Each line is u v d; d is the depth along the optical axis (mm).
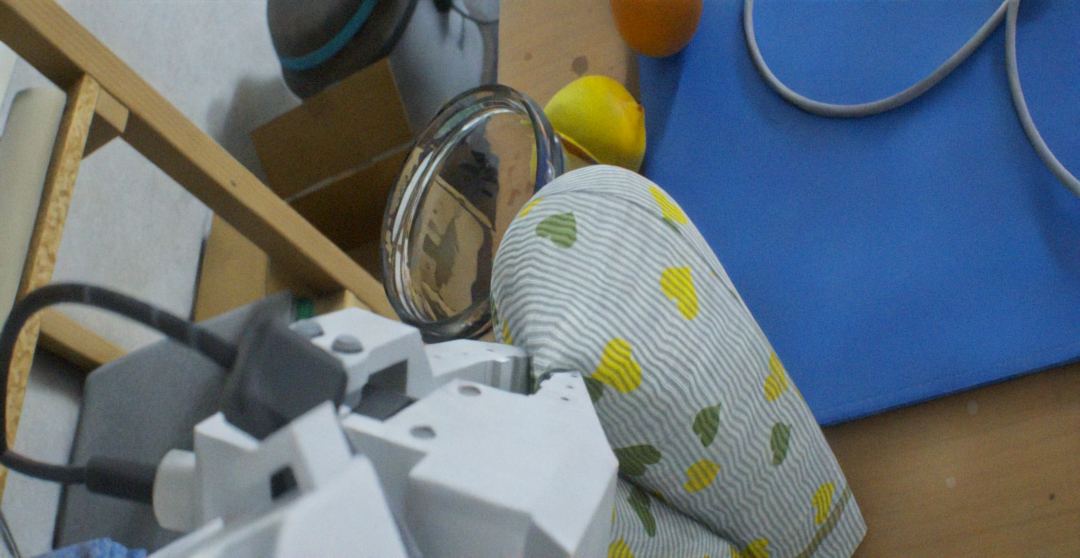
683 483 244
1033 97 334
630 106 398
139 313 106
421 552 116
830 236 360
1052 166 315
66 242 1204
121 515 975
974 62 352
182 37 1498
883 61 376
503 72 505
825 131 378
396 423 131
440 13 1545
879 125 366
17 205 644
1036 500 287
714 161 403
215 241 1404
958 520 299
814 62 394
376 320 165
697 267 239
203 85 1529
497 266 241
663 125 426
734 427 245
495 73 1669
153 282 1346
